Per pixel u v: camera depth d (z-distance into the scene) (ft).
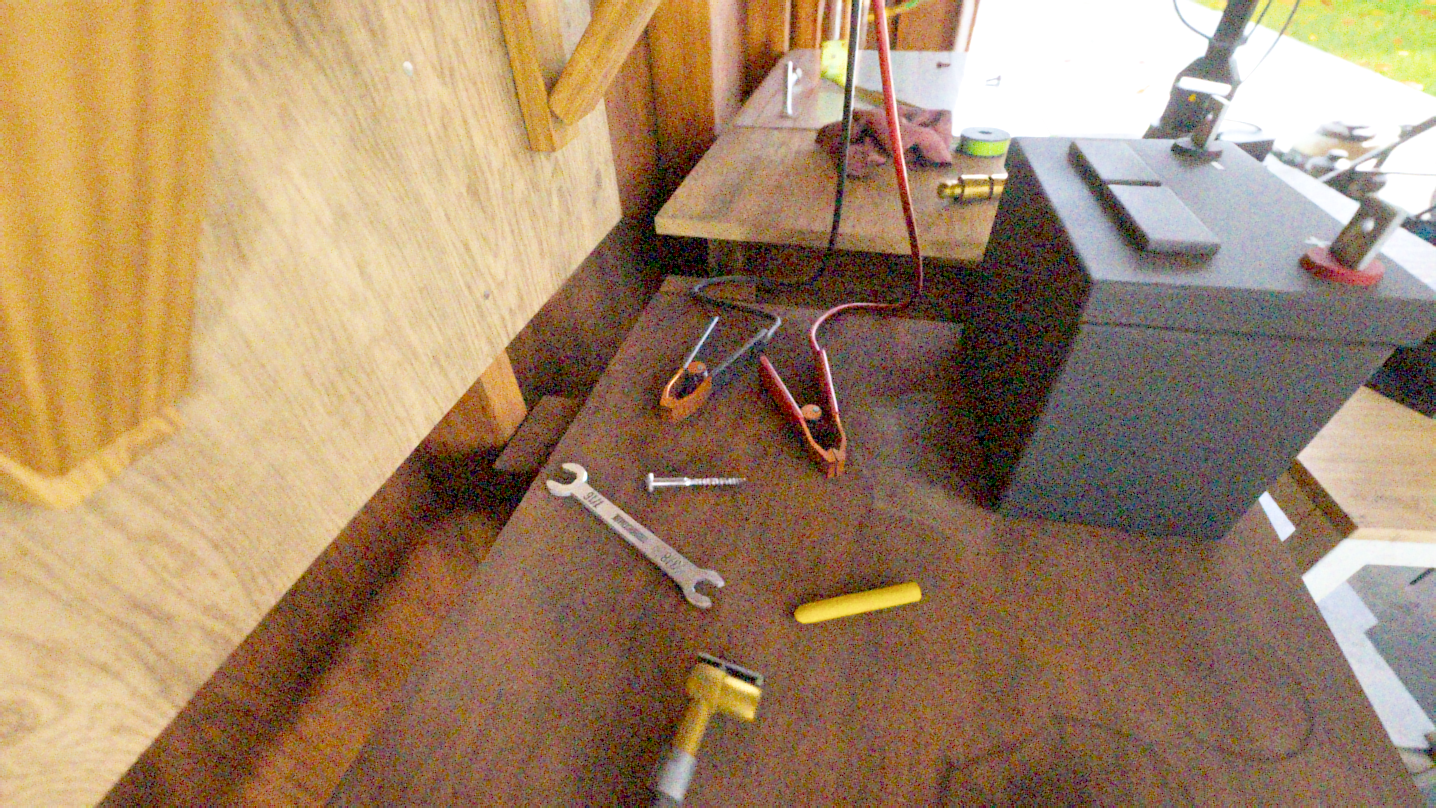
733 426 1.338
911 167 2.336
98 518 0.594
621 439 1.315
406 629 1.556
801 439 1.280
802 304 2.376
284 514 0.796
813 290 2.322
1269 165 3.764
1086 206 0.959
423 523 1.563
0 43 0.230
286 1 0.704
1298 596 0.989
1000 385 1.163
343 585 1.329
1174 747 0.822
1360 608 2.889
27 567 0.546
